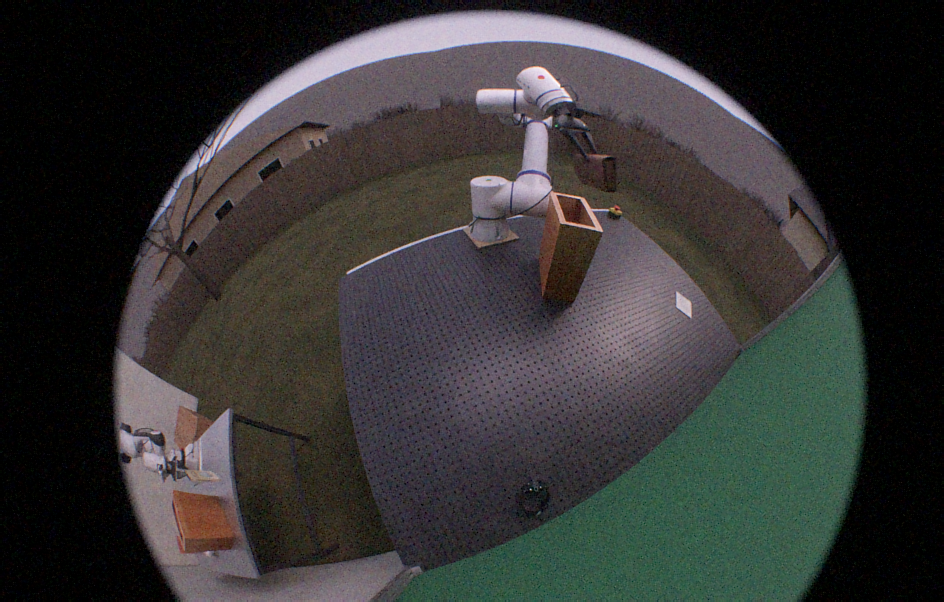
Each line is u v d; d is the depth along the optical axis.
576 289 0.708
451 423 0.621
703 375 0.663
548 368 0.677
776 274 1.347
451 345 0.710
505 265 0.848
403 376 0.675
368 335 0.737
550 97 0.207
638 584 0.146
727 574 0.068
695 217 2.591
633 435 0.595
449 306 0.770
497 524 0.522
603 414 0.621
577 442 0.595
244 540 0.414
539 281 0.812
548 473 0.567
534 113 0.321
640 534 0.239
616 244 0.944
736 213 1.546
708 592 0.069
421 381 0.668
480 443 0.600
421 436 0.608
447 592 0.316
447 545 0.500
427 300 0.784
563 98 0.202
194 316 2.467
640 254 0.925
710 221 2.291
